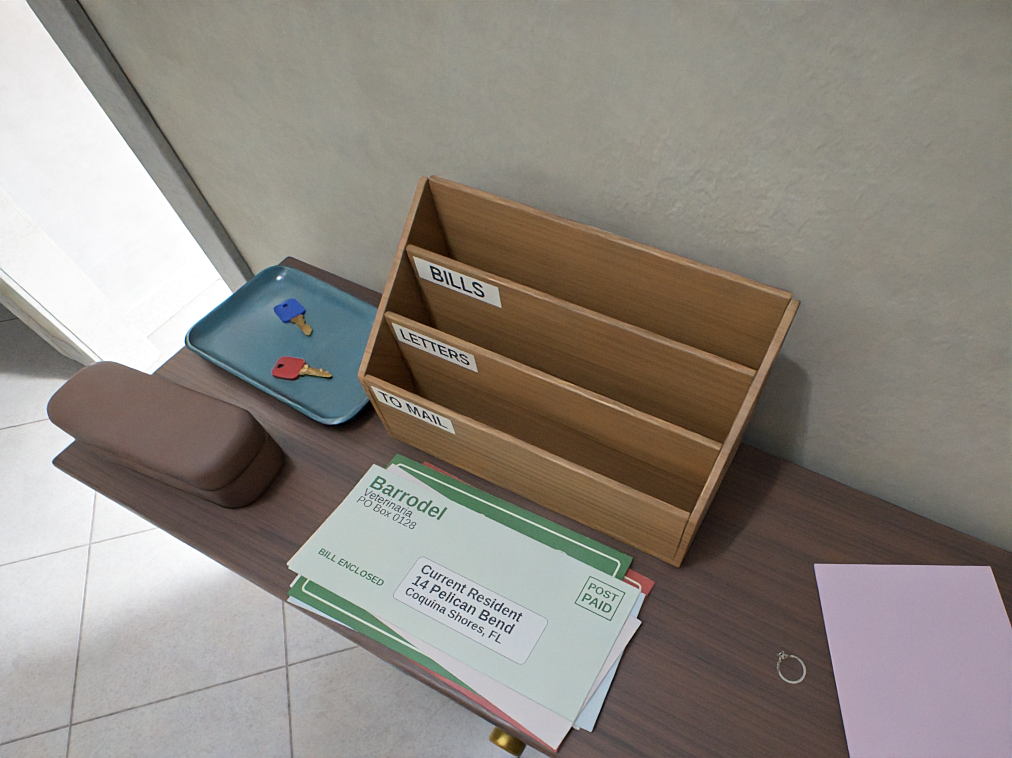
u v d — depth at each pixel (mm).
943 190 255
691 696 353
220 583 1235
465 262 400
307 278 505
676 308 345
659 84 276
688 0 243
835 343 347
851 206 279
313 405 451
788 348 367
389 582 379
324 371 465
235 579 1239
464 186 348
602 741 342
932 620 372
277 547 401
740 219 312
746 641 369
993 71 216
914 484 412
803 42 236
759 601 381
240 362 473
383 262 505
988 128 230
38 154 1212
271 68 386
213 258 632
